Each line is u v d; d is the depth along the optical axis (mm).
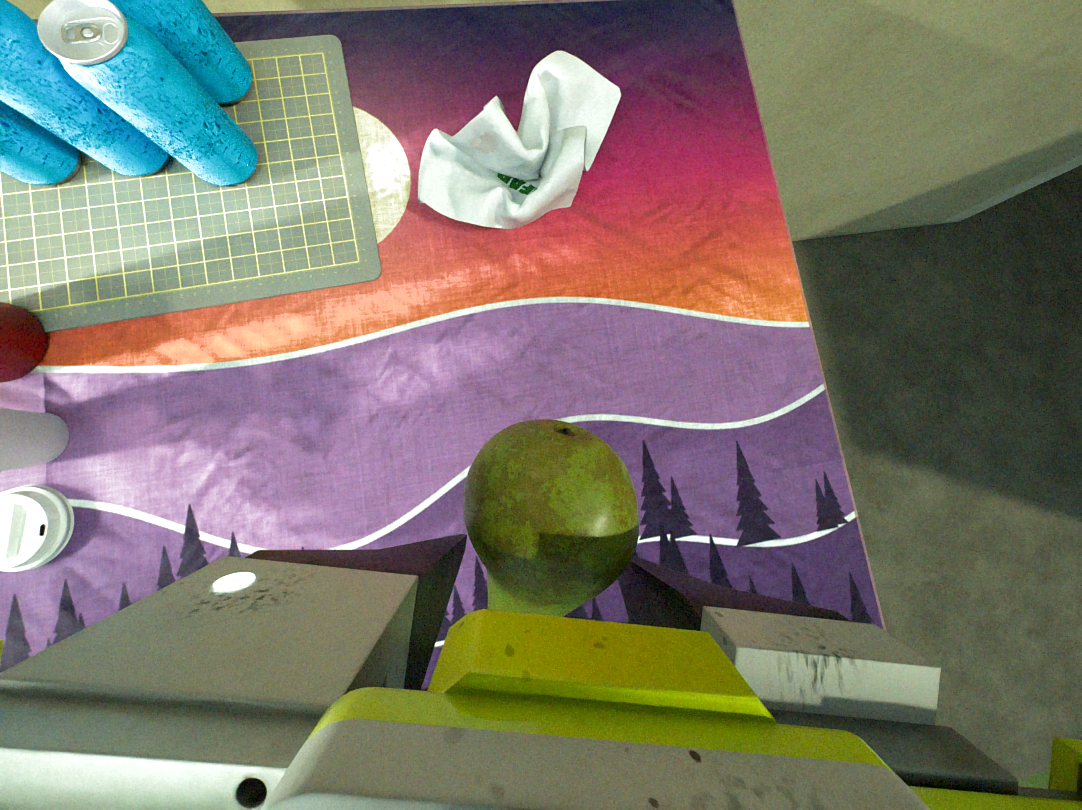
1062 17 619
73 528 311
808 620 67
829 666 57
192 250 343
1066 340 1477
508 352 362
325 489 333
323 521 329
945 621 1300
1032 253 1509
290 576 60
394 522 335
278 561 64
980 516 1357
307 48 376
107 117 293
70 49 236
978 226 1500
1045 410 1432
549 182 323
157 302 335
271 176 357
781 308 394
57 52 234
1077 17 624
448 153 361
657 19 421
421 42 391
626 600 109
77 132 288
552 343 367
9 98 257
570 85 342
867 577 369
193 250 343
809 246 1420
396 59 386
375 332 352
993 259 1489
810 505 372
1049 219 1536
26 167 311
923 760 51
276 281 347
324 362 345
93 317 329
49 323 325
